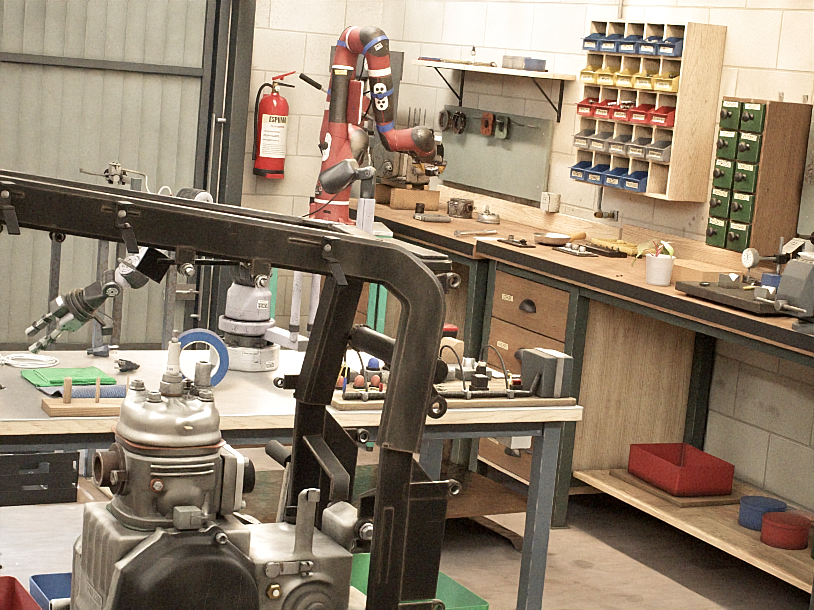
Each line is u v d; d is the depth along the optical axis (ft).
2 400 9.876
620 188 19.884
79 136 25.218
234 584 4.886
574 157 21.807
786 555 15.868
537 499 11.281
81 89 25.112
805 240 17.522
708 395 19.222
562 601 15.961
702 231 19.357
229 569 4.872
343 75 20.803
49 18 24.725
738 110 17.719
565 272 18.032
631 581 16.784
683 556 17.825
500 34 23.553
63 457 17.633
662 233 19.946
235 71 25.640
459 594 12.120
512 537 17.615
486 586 16.206
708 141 19.155
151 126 25.724
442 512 5.217
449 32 24.901
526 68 21.747
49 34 24.767
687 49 18.799
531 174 22.576
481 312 20.201
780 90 18.151
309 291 27.229
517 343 19.186
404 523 5.157
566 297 18.268
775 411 18.166
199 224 4.808
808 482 17.677
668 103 19.295
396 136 21.463
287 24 26.238
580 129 20.700
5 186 4.581
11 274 25.127
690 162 19.093
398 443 5.080
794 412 17.888
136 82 25.494
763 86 18.407
